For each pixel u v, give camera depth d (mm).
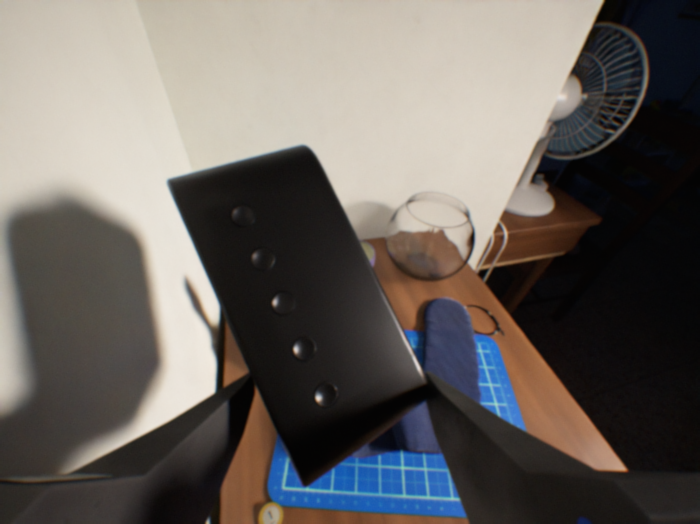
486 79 452
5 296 115
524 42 428
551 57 454
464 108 476
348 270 107
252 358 90
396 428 322
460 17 385
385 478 311
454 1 371
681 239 2100
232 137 415
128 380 192
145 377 214
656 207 1007
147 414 208
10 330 115
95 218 183
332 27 358
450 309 473
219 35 335
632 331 1481
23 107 137
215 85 367
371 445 326
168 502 67
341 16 352
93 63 204
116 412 174
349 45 375
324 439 92
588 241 1253
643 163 1050
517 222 803
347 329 102
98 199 189
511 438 74
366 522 287
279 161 109
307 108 415
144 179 263
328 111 425
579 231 877
